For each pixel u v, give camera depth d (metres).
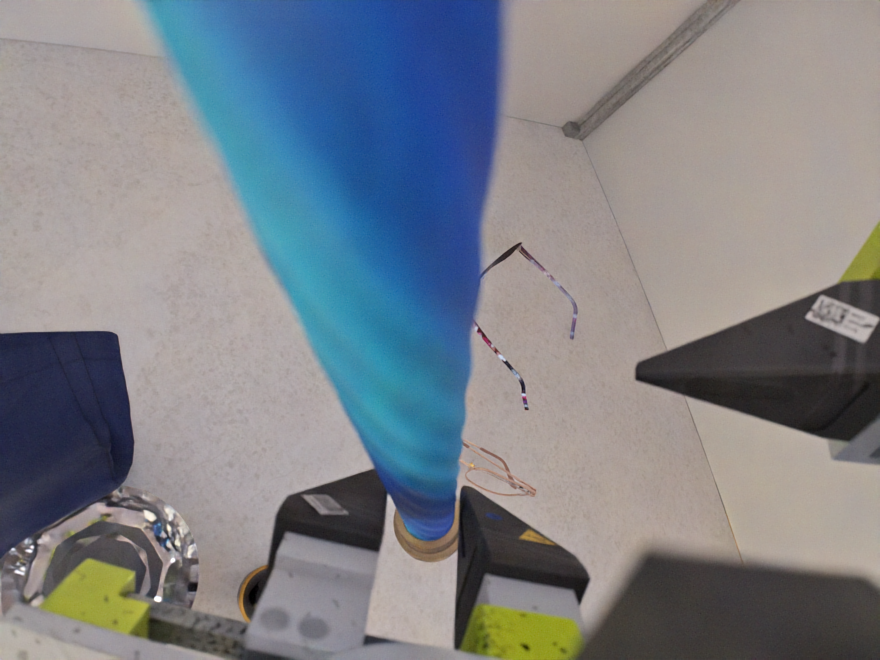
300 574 0.113
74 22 0.422
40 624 0.088
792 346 0.111
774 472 0.584
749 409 0.121
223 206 0.459
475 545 0.138
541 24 0.572
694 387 0.120
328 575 0.114
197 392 0.390
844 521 0.519
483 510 0.157
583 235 0.702
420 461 0.093
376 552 0.121
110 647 0.088
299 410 0.424
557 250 0.662
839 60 0.492
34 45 0.425
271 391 0.419
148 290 0.400
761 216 0.580
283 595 0.106
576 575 0.122
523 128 0.730
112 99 0.444
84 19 0.422
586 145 0.790
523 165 0.696
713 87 0.613
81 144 0.415
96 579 0.109
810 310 0.114
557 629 0.101
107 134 0.430
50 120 0.409
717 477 0.646
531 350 0.575
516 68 0.633
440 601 0.420
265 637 0.095
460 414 0.083
